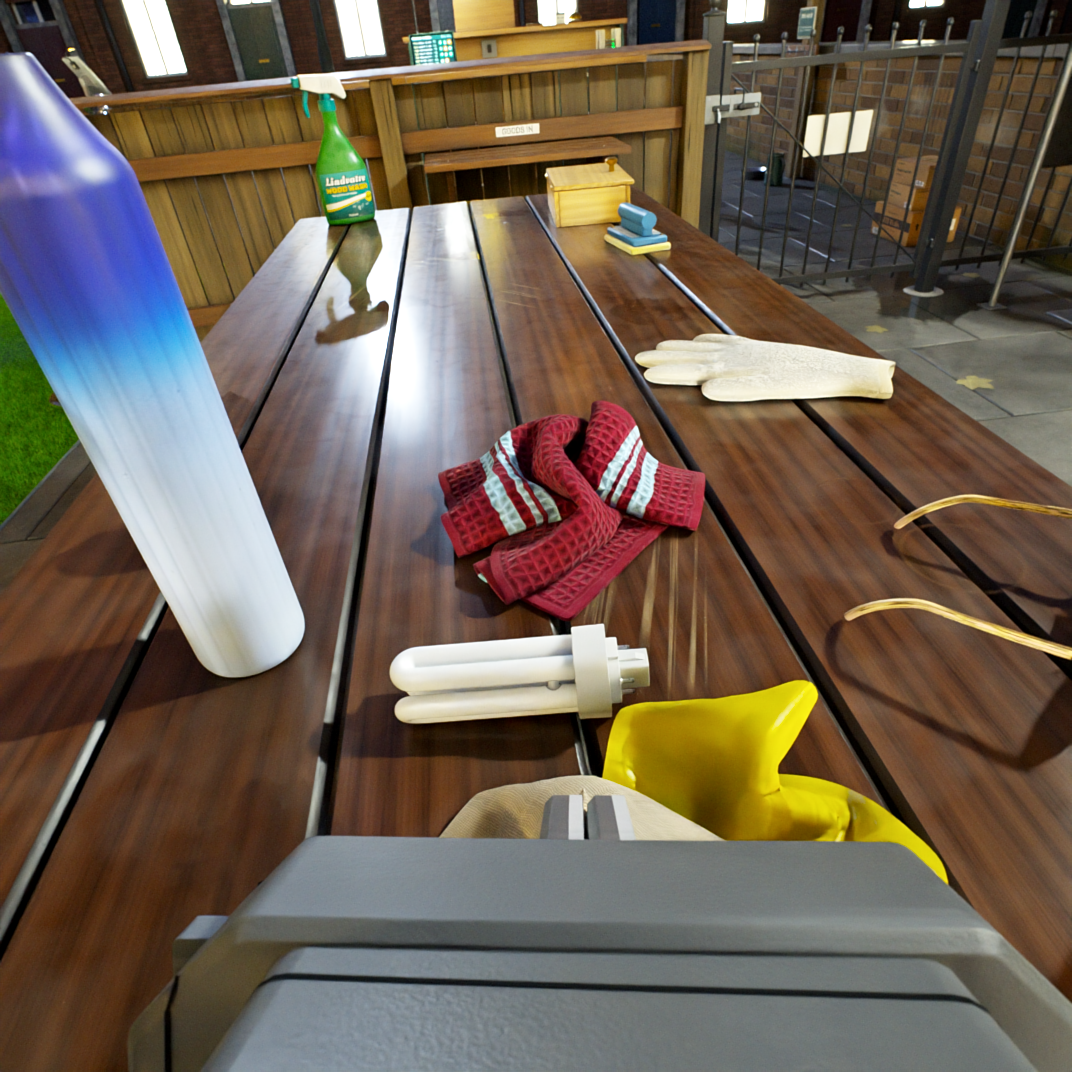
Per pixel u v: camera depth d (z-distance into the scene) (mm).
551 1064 63
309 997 72
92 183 251
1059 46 3036
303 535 510
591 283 972
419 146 2490
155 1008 84
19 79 237
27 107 238
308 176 2537
